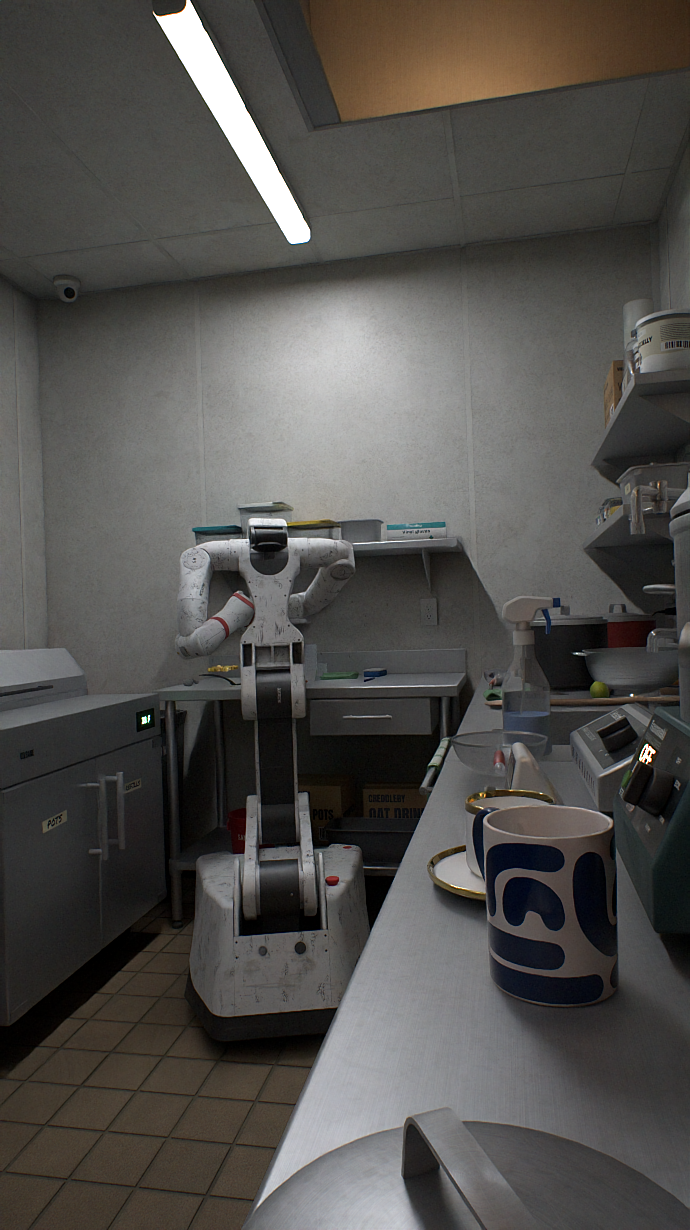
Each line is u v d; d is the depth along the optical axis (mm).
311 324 3406
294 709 2395
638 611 3143
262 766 2448
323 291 3395
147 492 3556
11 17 1970
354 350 3369
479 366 3265
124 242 3143
